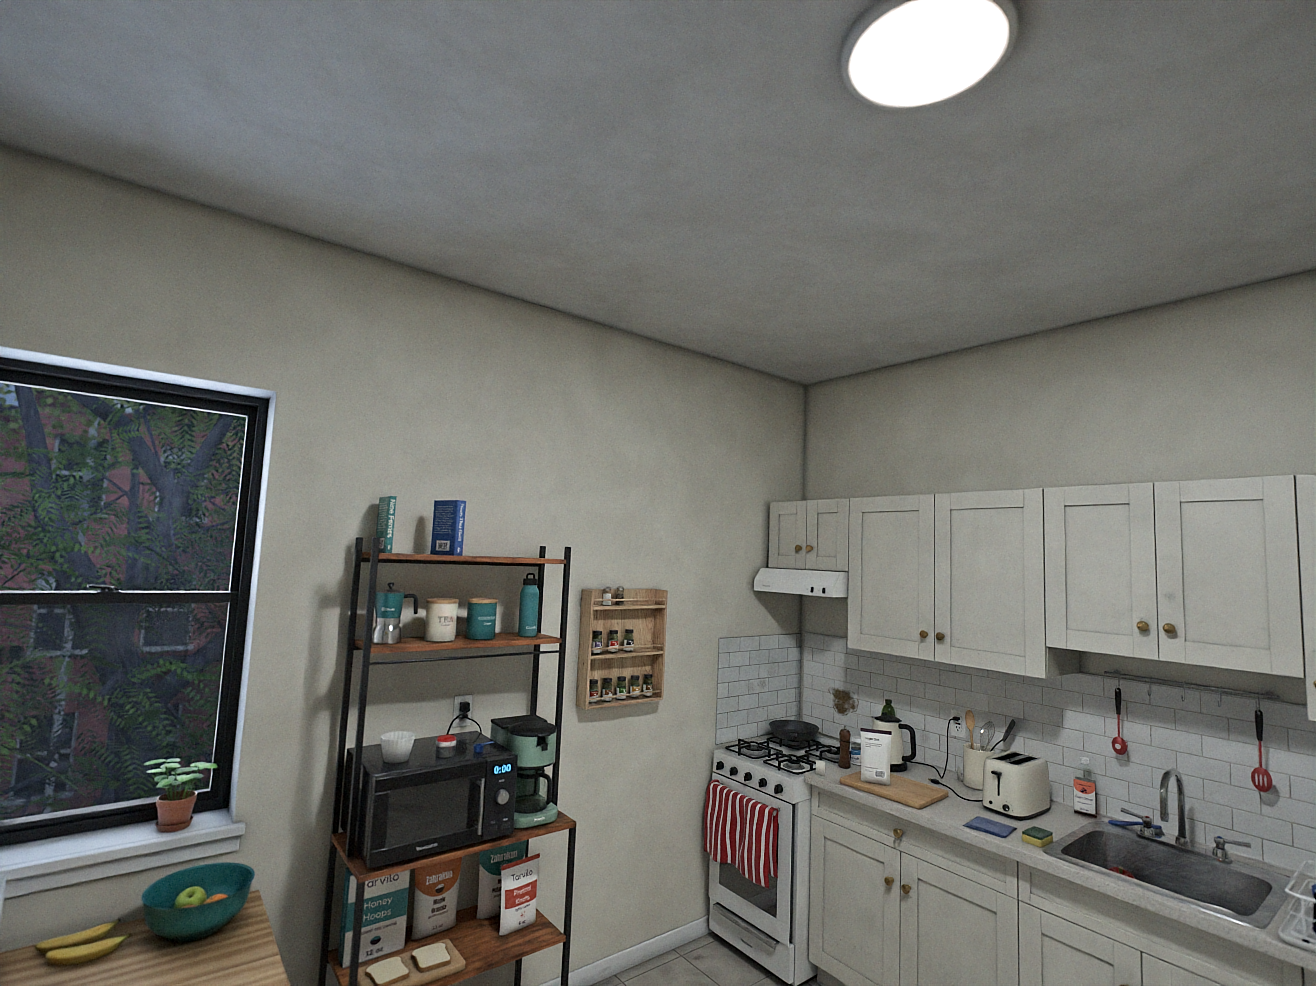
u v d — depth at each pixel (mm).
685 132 1625
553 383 2830
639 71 1427
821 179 1801
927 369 3289
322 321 2272
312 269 2261
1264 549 1999
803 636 3744
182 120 1659
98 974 1615
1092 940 2037
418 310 2482
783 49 1349
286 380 2195
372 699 2313
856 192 1857
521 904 2313
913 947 2481
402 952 2155
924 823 2440
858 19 1265
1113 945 1995
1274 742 2169
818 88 1456
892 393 3434
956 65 1342
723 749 3267
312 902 2167
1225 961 1799
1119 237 2044
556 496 2812
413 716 2397
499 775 2162
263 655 2115
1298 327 2223
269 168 1857
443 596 2488
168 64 1464
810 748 3347
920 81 1390
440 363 2525
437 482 2495
